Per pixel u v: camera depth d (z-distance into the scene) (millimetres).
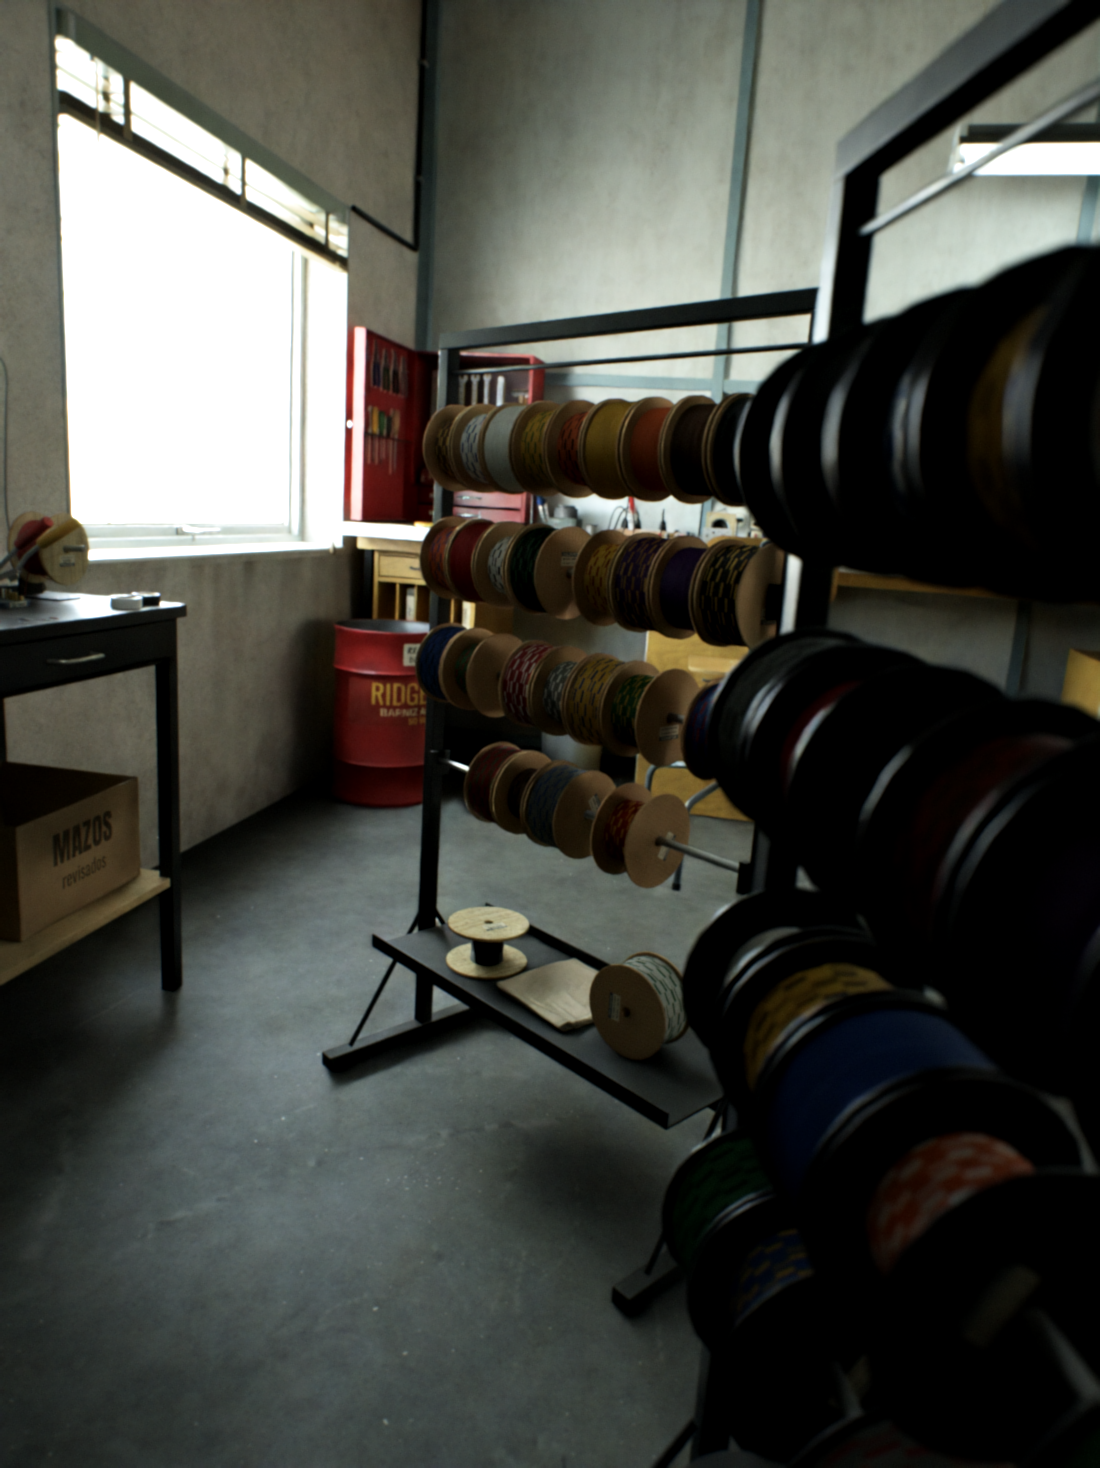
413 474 4074
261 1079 1773
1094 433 338
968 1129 493
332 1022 1979
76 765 2365
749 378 3894
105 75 2248
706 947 726
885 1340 425
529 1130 1678
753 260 3811
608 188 3875
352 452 3527
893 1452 506
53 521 1810
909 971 466
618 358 1415
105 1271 1321
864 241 654
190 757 2829
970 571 428
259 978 2138
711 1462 774
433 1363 1213
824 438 522
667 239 3863
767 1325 617
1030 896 368
